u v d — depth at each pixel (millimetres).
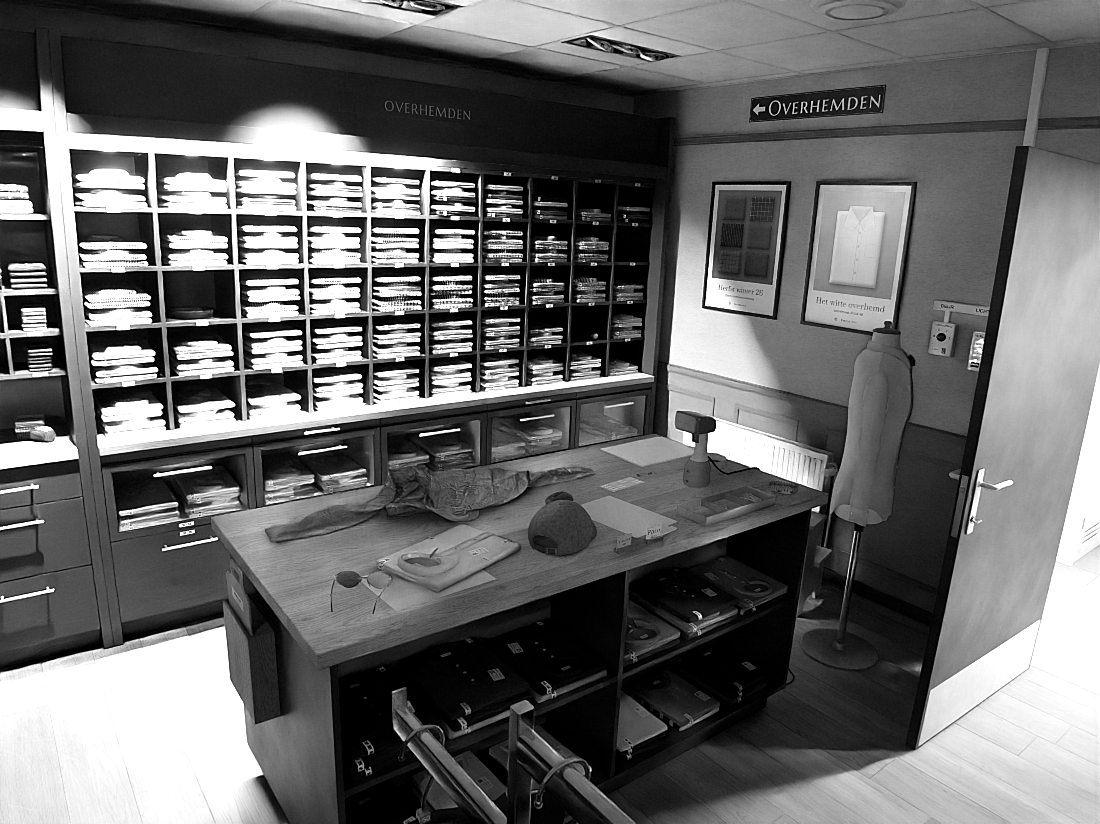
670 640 2464
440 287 3860
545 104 3984
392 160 3550
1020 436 2627
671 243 4719
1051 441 2811
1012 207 2263
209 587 3383
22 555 2892
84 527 3010
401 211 3638
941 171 3350
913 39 2976
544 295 4277
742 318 4353
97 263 2917
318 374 3678
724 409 4543
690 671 2959
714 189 4378
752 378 4349
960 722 2917
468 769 2336
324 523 2277
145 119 2820
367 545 2161
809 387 4052
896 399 2938
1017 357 2468
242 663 2075
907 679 3201
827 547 4071
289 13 3012
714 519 2415
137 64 2835
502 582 1979
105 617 3135
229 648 2188
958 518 2517
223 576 3411
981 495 2546
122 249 2967
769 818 2411
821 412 4011
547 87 4414
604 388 4575
